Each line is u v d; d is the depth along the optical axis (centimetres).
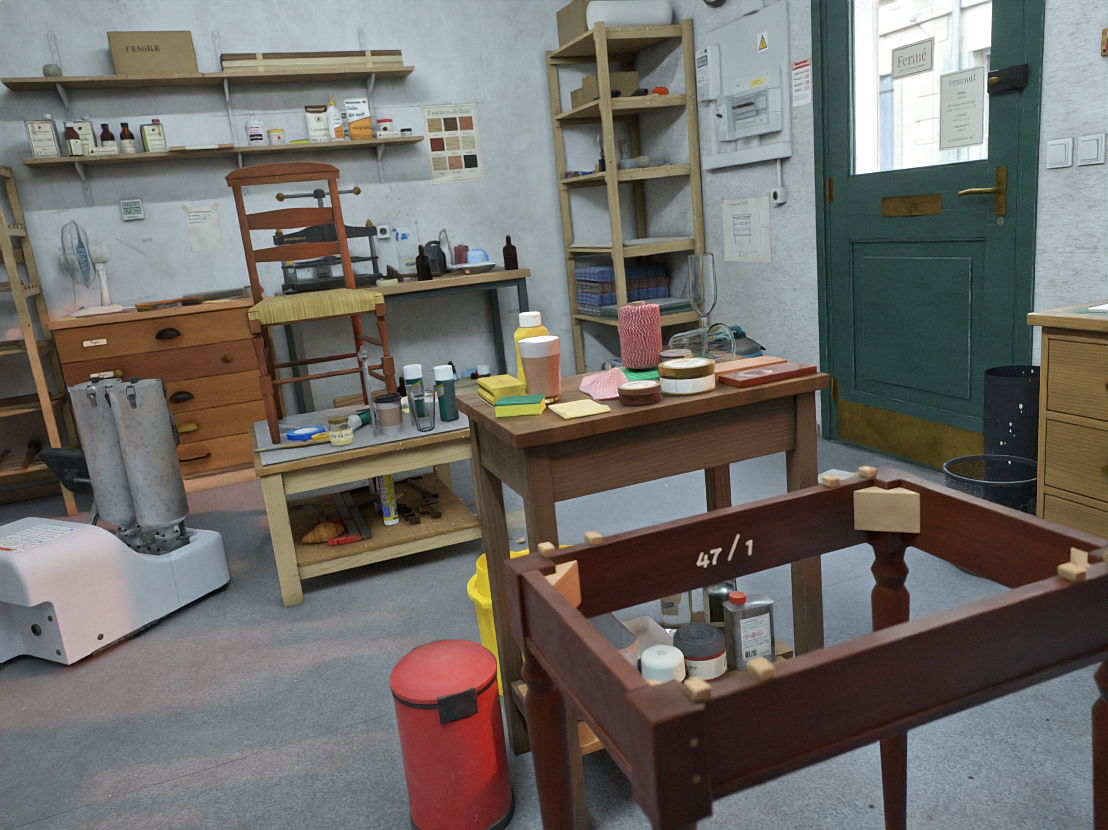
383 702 209.8
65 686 235.3
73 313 384.6
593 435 142.9
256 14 423.2
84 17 398.8
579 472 143.2
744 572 117.5
